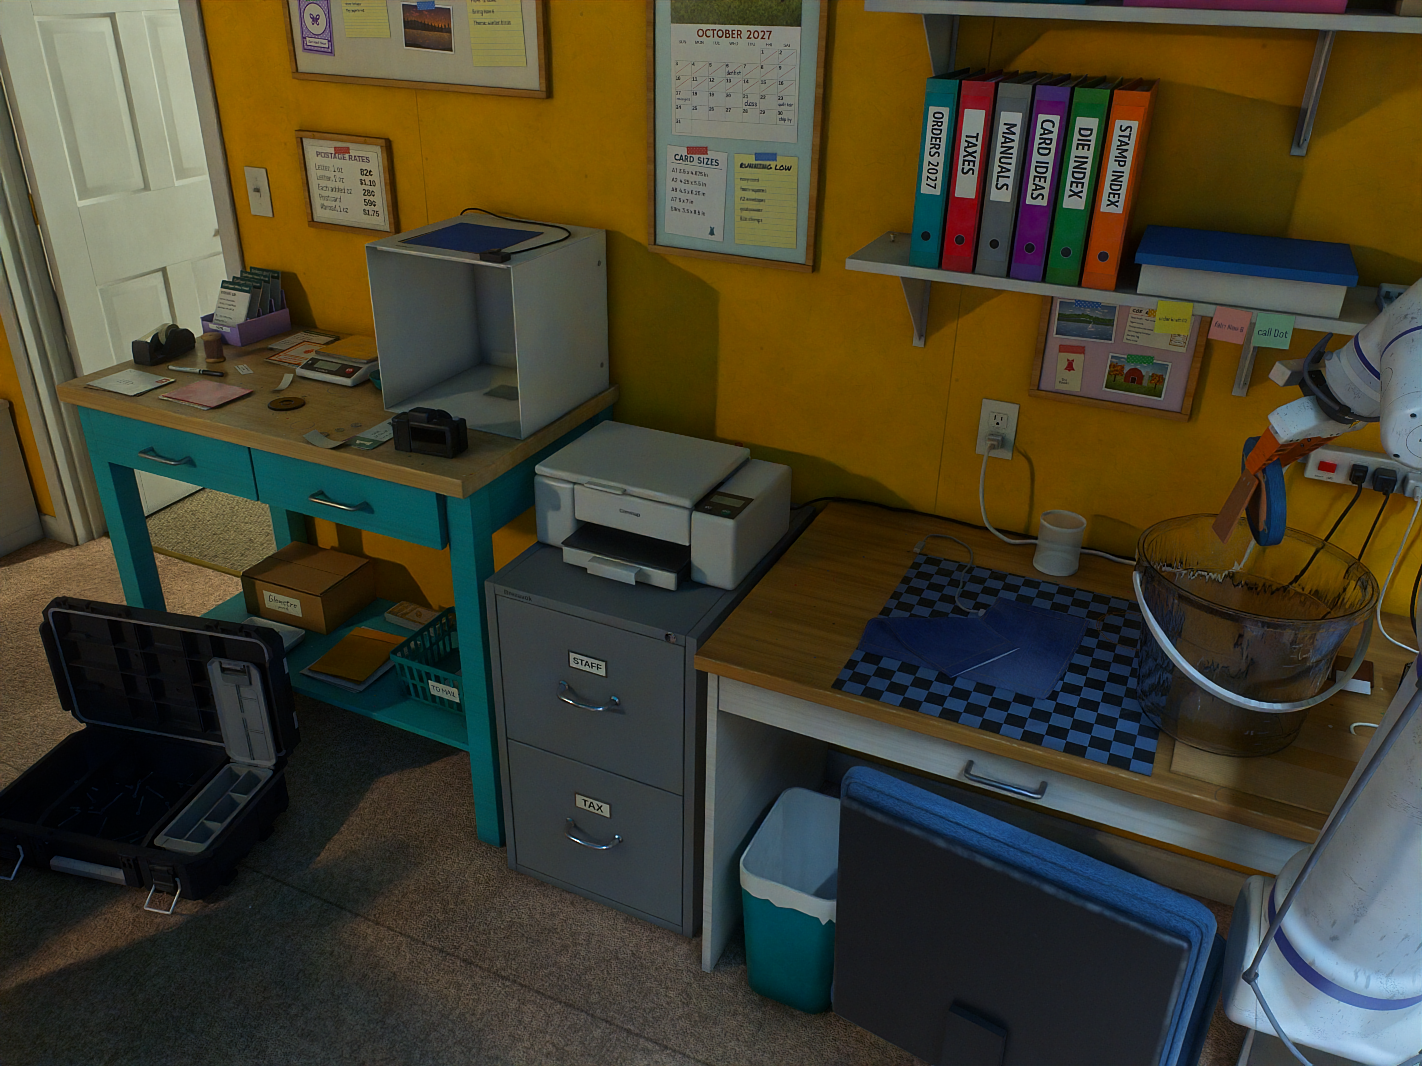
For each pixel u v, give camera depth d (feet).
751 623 6.362
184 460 7.747
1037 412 7.013
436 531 7.053
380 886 7.828
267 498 7.619
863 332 7.292
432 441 6.990
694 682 6.531
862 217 6.988
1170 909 3.855
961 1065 4.625
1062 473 7.103
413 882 7.866
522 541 9.323
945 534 7.369
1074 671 5.984
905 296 6.638
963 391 7.164
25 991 7.003
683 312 7.801
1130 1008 4.032
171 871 7.459
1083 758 5.346
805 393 7.650
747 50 6.834
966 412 7.212
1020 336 6.867
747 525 6.794
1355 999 3.505
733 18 6.792
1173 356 6.498
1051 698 5.764
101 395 7.888
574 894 7.791
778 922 6.663
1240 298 5.560
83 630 8.354
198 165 12.394
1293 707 4.980
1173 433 6.710
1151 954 3.863
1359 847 3.172
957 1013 4.527
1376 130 5.676
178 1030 6.772
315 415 7.619
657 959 7.305
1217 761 5.318
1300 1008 3.717
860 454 7.659
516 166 7.901
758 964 6.925
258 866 7.977
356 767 8.947
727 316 7.668
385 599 9.961
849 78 6.682
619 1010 6.951
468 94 7.832
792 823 7.353
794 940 6.675
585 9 7.214
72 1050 6.639
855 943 4.741
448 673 8.293
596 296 7.761
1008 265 6.009
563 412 7.689
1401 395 3.970
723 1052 6.699
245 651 8.066
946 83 5.731
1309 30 5.627
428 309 7.902
